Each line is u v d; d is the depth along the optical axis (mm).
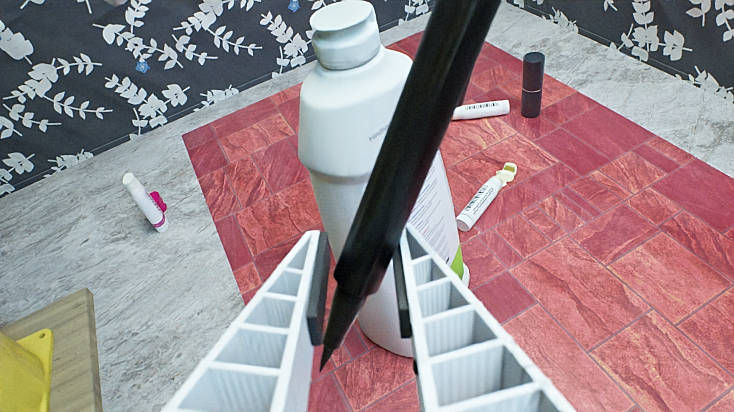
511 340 70
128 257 493
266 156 569
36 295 480
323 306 95
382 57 214
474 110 532
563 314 357
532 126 516
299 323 79
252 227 488
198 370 71
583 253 391
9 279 505
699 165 433
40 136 601
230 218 504
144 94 632
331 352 114
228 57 655
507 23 688
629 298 356
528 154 486
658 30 523
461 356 69
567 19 638
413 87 85
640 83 534
